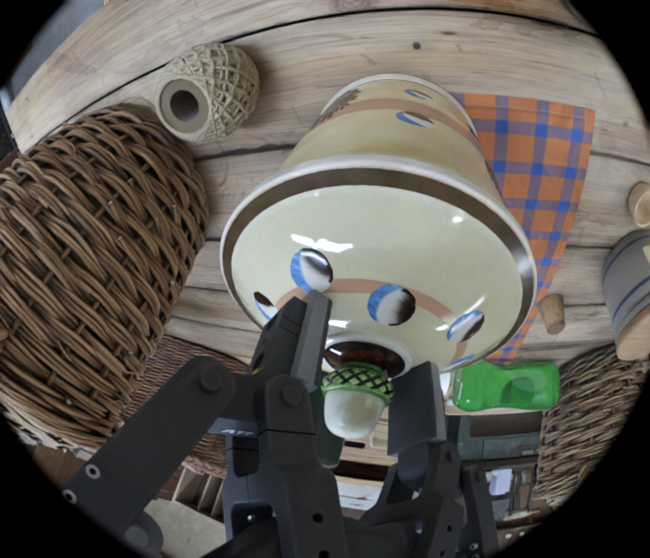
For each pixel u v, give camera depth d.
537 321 0.324
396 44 0.177
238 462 0.066
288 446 0.058
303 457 0.058
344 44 0.186
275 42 0.195
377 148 0.108
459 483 0.080
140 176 0.214
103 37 0.201
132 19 0.188
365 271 0.098
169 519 1.602
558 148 0.185
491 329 0.110
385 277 0.097
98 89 0.247
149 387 0.516
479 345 0.116
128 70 0.228
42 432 0.120
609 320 0.285
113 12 0.181
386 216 0.093
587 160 0.179
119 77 0.234
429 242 0.092
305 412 0.068
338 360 0.118
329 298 0.106
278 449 0.057
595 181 0.187
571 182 0.198
